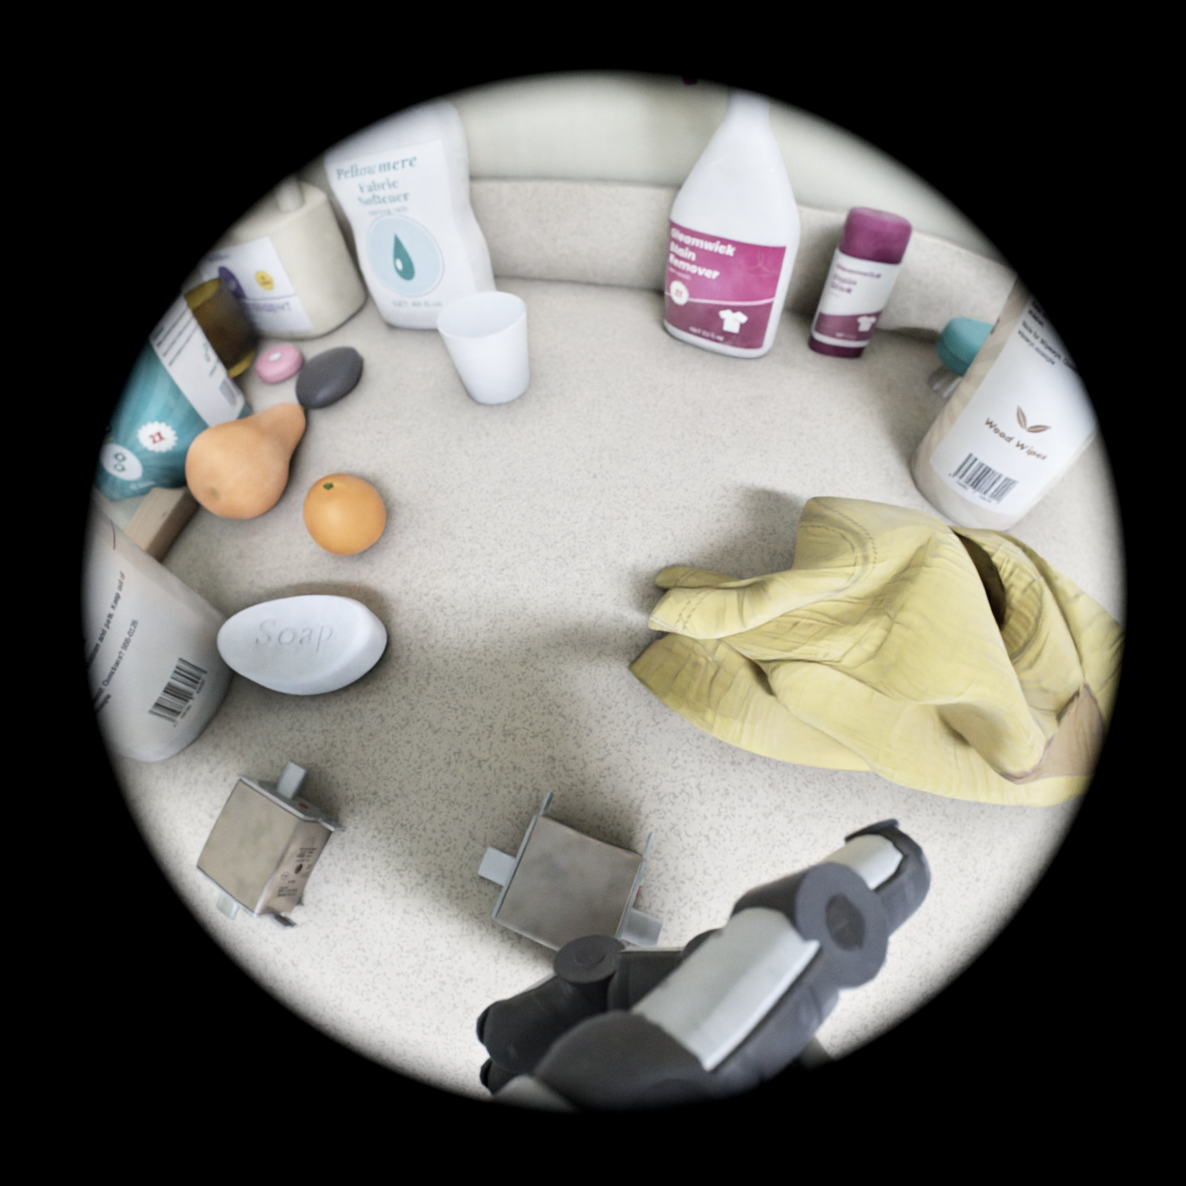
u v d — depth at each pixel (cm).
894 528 18.0
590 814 21.2
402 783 22.1
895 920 8.4
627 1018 6.2
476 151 37.0
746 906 9.0
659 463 32.0
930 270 33.7
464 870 20.1
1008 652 18.8
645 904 19.3
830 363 37.3
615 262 42.1
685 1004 6.3
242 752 22.9
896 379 36.2
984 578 23.5
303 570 28.6
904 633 16.7
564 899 17.0
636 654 25.1
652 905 19.2
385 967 18.0
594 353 38.6
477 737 23.2
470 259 36.4
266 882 17.2
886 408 34.4
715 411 34.4
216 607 27.5
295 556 29.2
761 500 30.0
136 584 18.6
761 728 20.5
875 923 7.9
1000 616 23.4
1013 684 14.7
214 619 24.8
